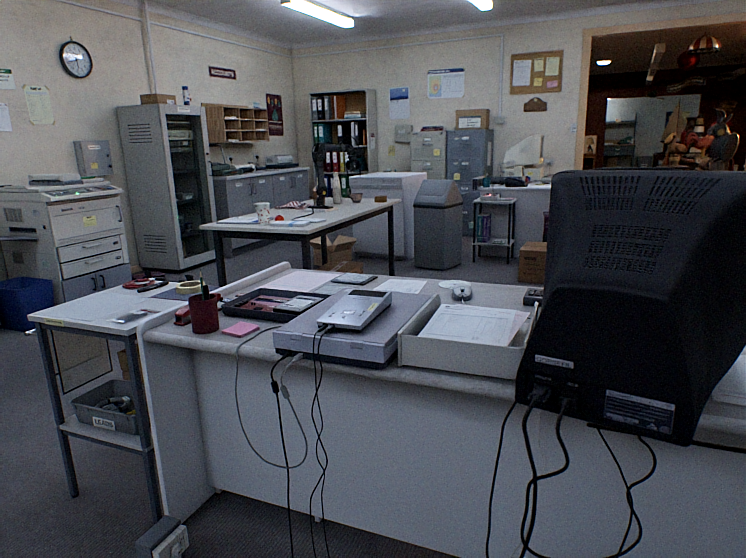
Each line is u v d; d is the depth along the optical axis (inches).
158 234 201.49
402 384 56.47
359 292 57.61
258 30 260.19
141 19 202.19
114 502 73.71
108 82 191.54
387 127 290.10
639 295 34.12
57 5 171.74
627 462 48.88
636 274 35.46
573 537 52.95
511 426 52.64
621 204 41.55
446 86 272.04
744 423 37.80
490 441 53.98
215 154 248.01
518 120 262.37
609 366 35.39
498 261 207.73
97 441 69.68
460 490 56.88
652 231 38.36
